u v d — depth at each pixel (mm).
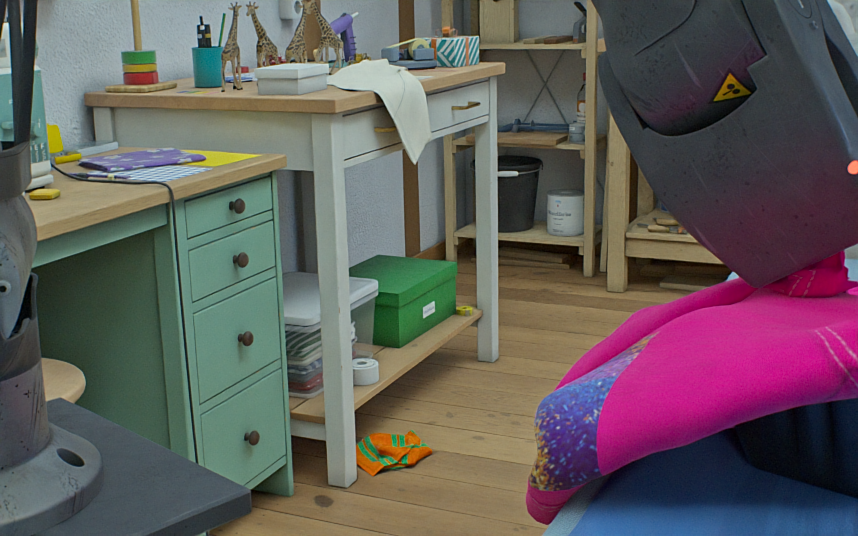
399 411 2951
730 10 427
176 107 2449
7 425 459
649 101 456
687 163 457
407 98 2539
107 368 2172
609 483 429
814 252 451
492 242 3219
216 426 2193
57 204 1835
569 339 3502
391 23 3970
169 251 2024
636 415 388
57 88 2497
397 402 3015
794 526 393
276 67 2415
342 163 2368
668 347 412
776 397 367
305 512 2402
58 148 2321
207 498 480
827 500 412
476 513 2378
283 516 2387
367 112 2461
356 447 2708
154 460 520
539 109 4509
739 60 433
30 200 1876
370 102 2419
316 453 2702
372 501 2445
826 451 408
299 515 2389
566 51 4408
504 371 3231
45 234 1697
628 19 452
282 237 3416
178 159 2209
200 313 2115
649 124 464
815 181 434
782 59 425
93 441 543
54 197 1882
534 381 3147
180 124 2488
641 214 4323
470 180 4708
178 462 517
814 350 365
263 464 2364
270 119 2386
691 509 406
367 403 3013
